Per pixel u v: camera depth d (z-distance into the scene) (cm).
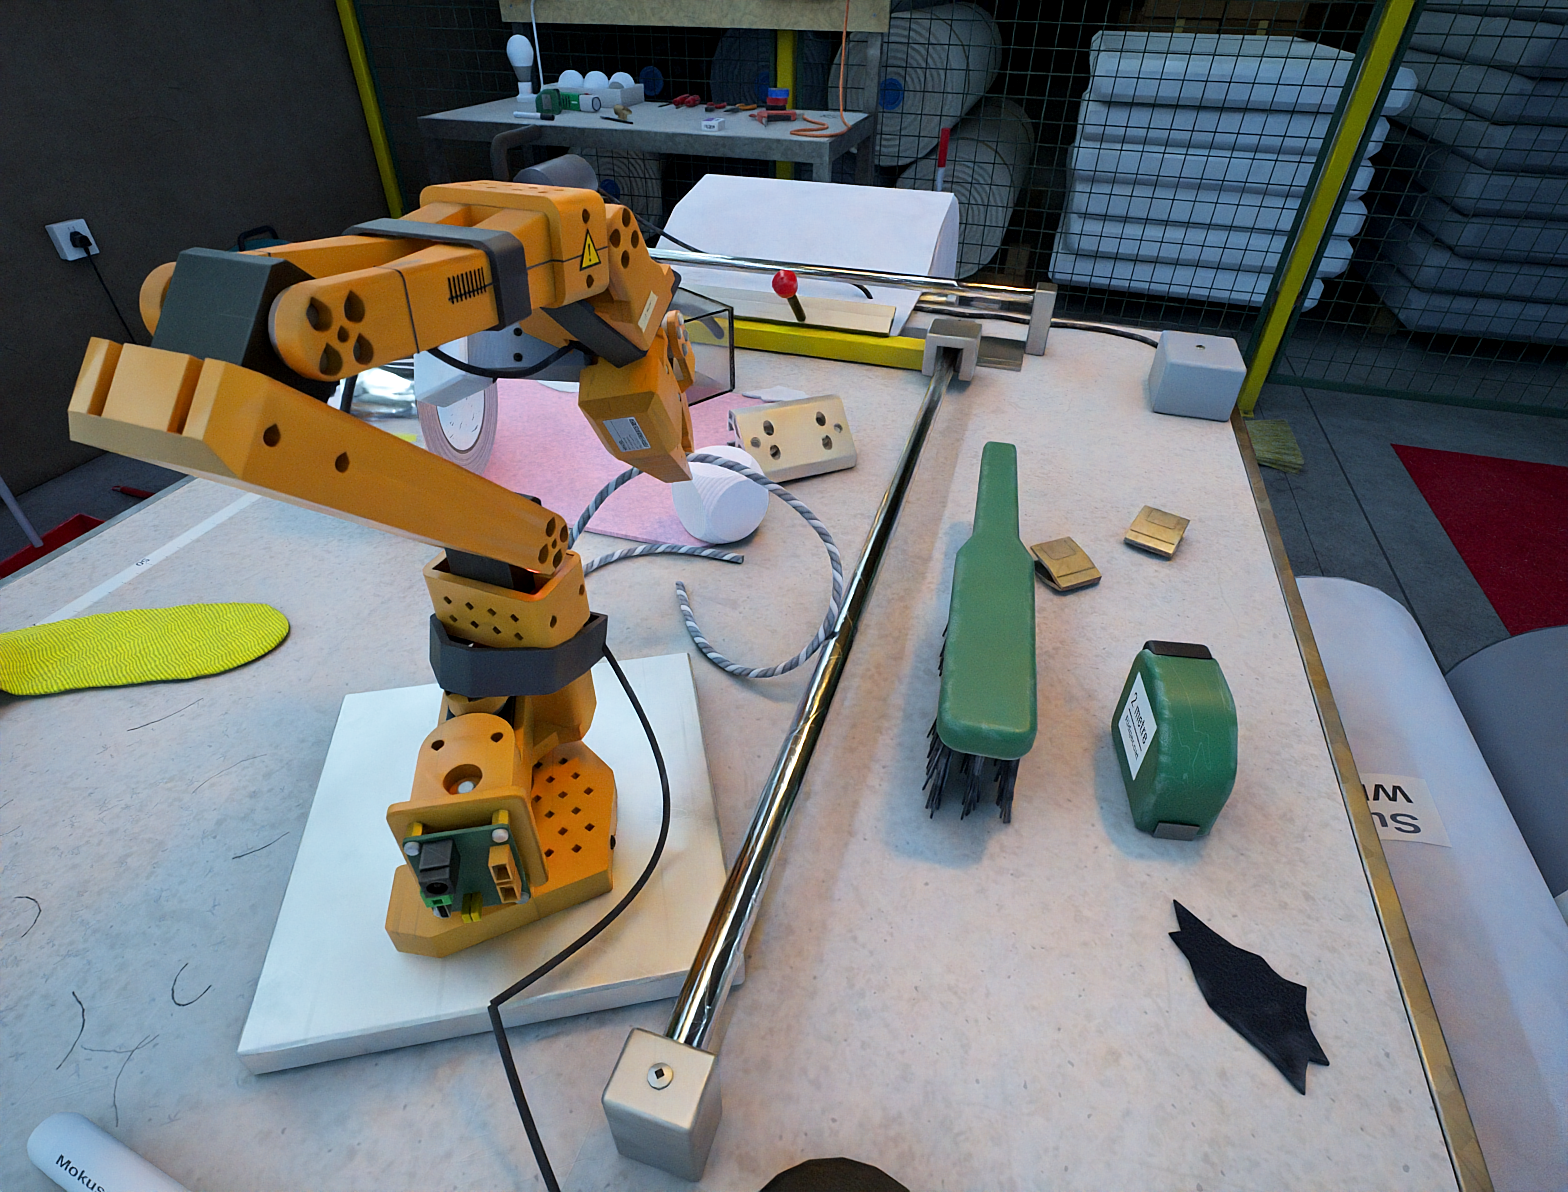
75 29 206.4
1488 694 110.3
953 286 81.8
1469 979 69.2
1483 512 216.6
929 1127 27.2
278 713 42.0
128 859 35.0
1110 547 55.2
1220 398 69.7
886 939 32.7
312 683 43.8
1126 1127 27.3
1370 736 91.8
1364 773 88.1
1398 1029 29.9
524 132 87.0
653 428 35.4
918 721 42.2
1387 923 33.4
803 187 112.1
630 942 30.5
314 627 47.5
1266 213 289.6
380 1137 26.7
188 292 18.3
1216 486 62.0
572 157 92.0
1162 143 290.4
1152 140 290.1
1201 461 65.2
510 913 30.2
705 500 51.2
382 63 300.7
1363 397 275.9
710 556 53.3
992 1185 25.9
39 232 207.4
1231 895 34.3
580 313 31.4
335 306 18.2
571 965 29.7
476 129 221.2
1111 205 302.4
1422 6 198.8
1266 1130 27.3
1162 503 59.9
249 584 50.7
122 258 227.6
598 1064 28.7
